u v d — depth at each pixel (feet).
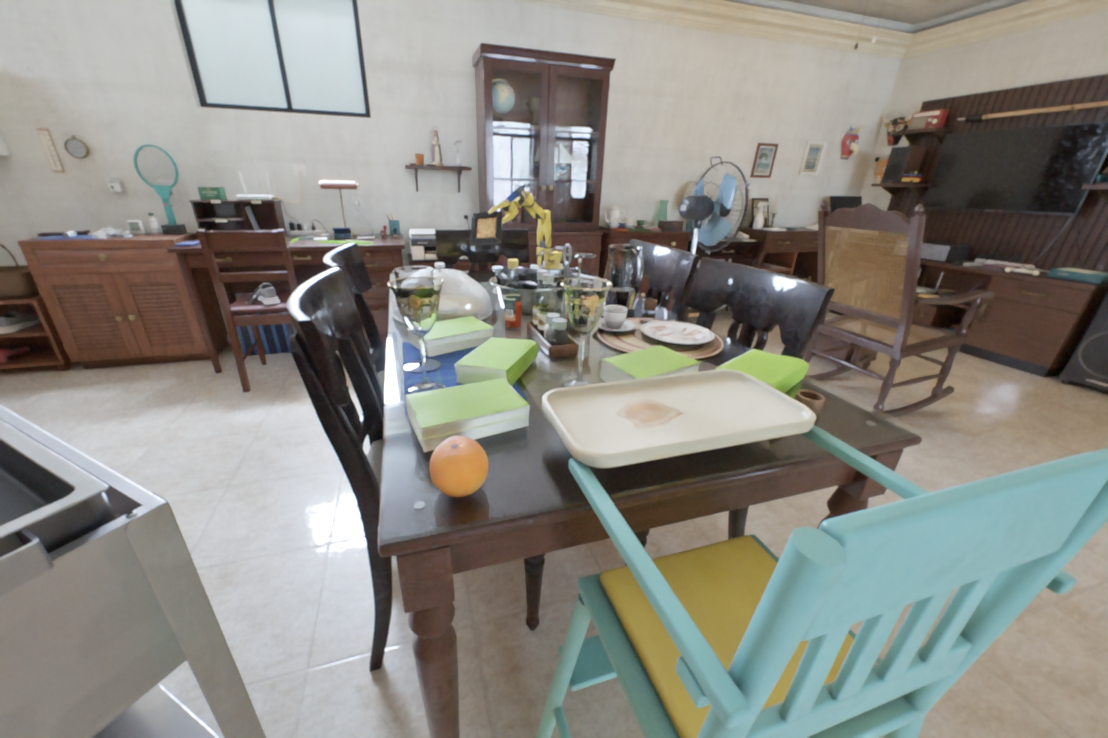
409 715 3.221
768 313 3.848
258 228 9.348
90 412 7.182
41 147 8.040
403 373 2.957
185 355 9.201
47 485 1.492
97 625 1.357
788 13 10.655
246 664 3.530
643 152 11.464
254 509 5.178
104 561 1.341
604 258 11.219
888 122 13.026
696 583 2.104
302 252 8.290
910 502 0.941
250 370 8.892
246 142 8.907
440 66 9.386
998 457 6.584
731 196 6.817
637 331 3.902
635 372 2.743
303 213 9.702
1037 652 3.780
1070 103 9.561
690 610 1.969
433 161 9.792
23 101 7.741
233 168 9.012
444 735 2.265
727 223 7.155
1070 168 9.429
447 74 9.482
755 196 13.012
